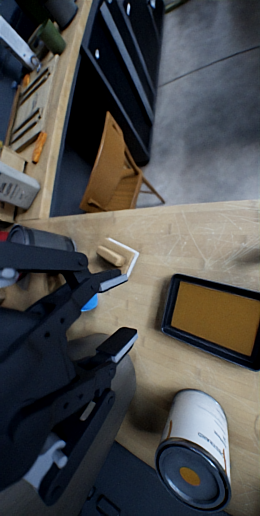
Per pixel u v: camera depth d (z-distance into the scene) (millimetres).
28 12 642
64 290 100
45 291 462
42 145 545
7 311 60
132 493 213
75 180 1299
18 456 52
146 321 288
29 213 555
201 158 1161
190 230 261
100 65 696
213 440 159
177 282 262
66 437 77
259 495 173
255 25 997
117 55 799
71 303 78
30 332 61
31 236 301
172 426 181
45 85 570
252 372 201
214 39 1160
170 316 263
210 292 227
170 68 1360
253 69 1003
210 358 229
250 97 1009
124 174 962
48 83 558
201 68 1206
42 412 56
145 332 287
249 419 195
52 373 70
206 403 208
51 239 342
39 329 63
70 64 542
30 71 736
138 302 300
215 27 1159
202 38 1215
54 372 71
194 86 1228
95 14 622
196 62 1232
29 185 495
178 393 244
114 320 325
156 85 1321
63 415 66
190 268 256
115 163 622
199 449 145
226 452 156
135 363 292
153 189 1083
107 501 196
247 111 1016
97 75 705
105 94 800
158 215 293
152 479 235
